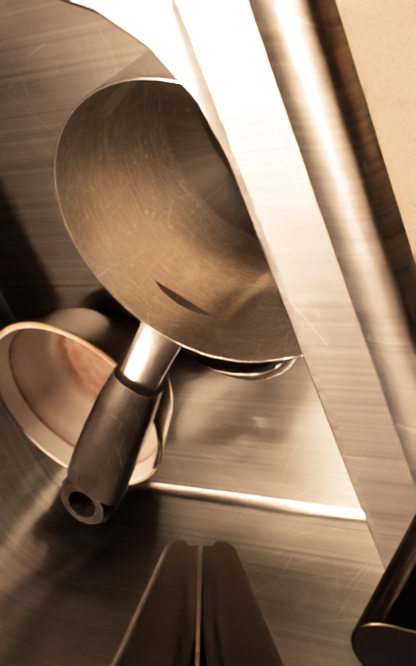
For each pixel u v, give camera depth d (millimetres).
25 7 490
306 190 244
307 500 604
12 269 613
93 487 519
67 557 653
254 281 478
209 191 495
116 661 85
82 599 624
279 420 574
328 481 584
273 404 569
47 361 615
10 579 640
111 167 460
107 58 484
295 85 227
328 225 247
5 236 598
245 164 249
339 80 222
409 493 289
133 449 495
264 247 262
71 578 641
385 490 293
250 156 247
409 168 230
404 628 160
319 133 231
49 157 542
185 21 233
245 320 460
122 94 443
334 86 223
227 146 248
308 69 223
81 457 511
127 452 495
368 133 228
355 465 293
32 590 638
